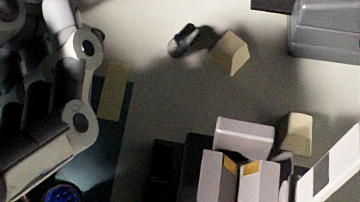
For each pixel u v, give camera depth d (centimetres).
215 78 50.6
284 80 51.0
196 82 50.2
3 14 33.4
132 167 45.9
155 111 48.5
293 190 34.0
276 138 48.1
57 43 33.7
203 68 51.0
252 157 38.5
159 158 44.8
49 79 35.0
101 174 45.3
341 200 45.9
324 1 47.0
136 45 51.6
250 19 54.1
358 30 48.3
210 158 36.9
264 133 37.1
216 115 48.8
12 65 37.5
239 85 50.4
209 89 50.0
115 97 48.8
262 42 52.9
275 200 35.9
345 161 29.6
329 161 31.2
